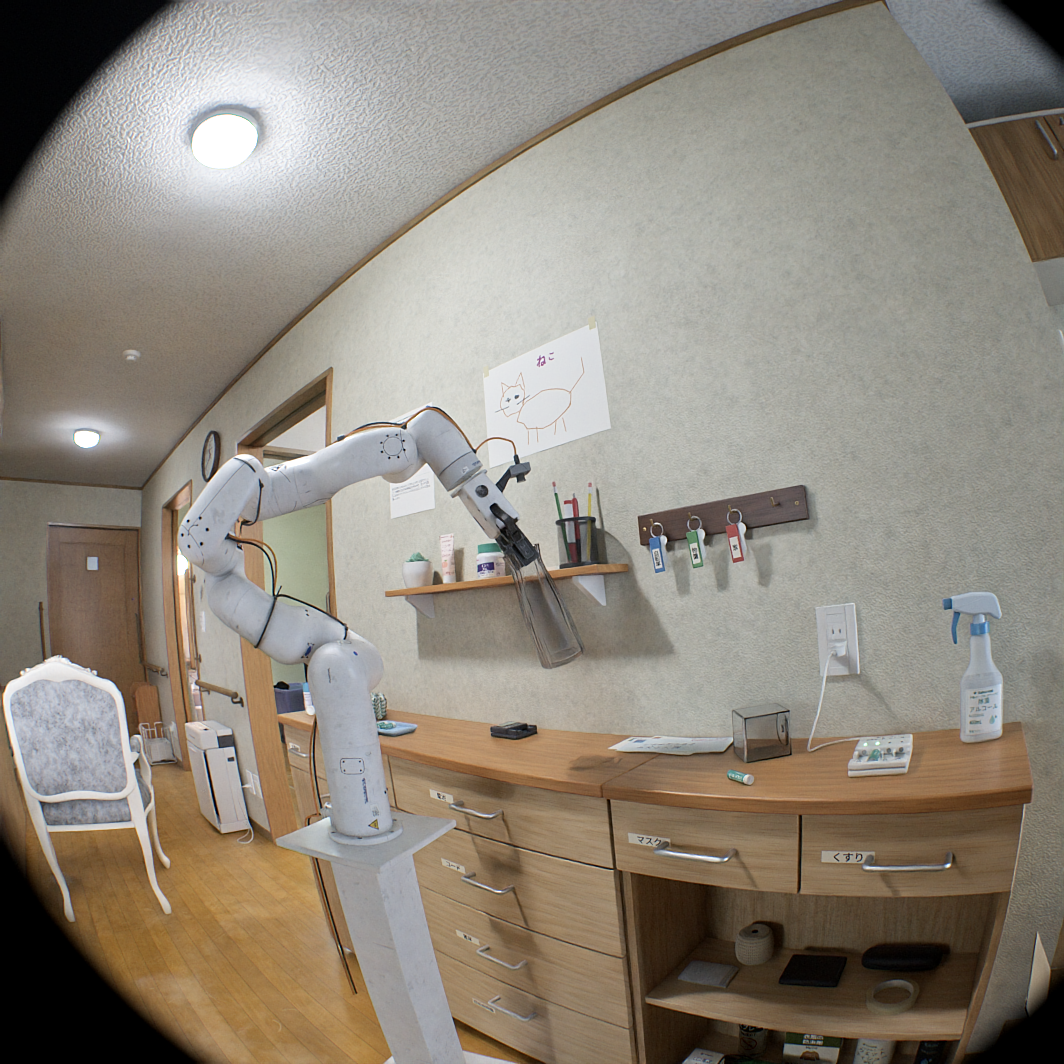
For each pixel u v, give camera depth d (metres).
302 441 2.960
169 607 3.629
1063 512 0.706
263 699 2.492
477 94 1.230
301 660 0.847
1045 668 0.708
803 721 0.964
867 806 0.615
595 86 1.245
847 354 0.945
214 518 0.782
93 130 0.863
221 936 1.382
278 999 1.099
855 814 0.623
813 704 0.956
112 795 1.412
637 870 0.822
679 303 1.155
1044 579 0.723
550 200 1.389
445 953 1.107
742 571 1.055
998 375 0.778
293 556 5.752
